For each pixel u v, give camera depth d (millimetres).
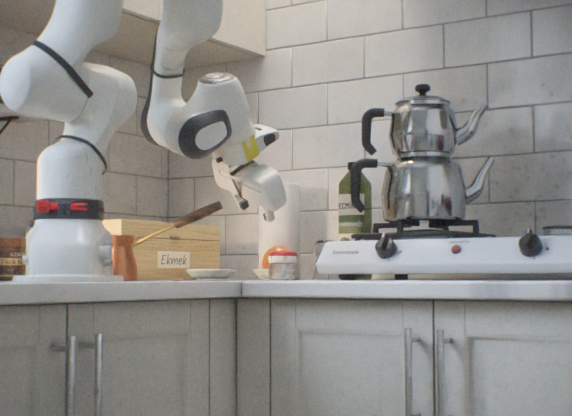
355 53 2337
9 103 1640
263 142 1960
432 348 1651
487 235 1910
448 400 1631
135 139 2524
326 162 2364
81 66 1671
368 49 2319
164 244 2117
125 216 2481
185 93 2612
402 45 2271
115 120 1731
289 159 2422
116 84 1729
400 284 1645
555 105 2069
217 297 1765
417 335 1667
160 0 2128
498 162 2130
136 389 1633
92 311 1551
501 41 2141
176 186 2612
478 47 2169
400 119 1904
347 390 1736
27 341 1436
